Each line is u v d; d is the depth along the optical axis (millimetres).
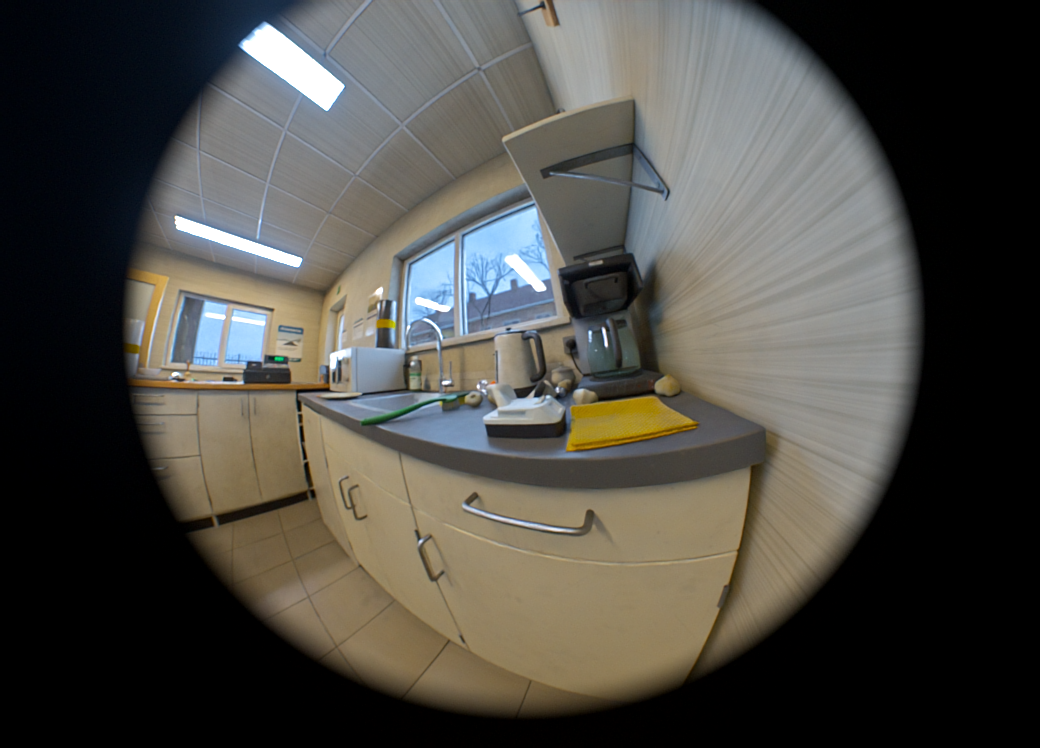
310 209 1105
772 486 77
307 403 587
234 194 539
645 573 108
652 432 164
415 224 1444
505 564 173
